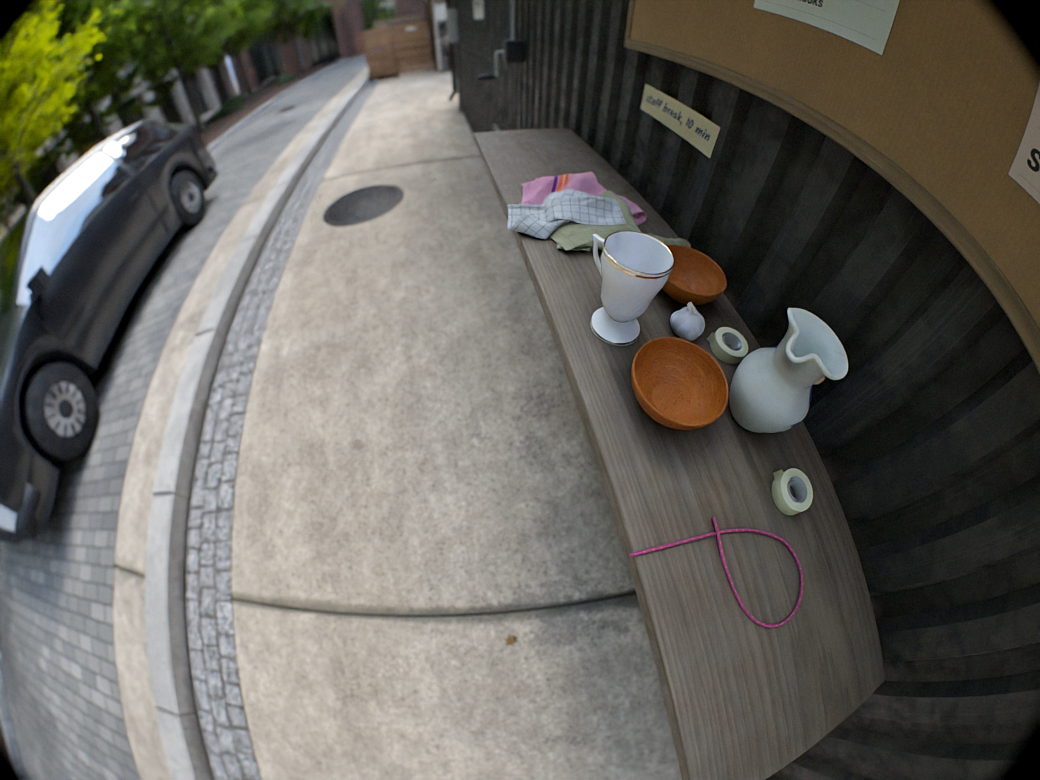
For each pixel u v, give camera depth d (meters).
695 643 0.268
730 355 0.427
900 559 0.225
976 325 0.130
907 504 0.234
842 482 0.335
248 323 1.785
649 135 0.578
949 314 0.160
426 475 1.335
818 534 0.313
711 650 0.262
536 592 1.113
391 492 1.296
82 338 1.249
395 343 1.674
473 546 1.198
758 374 0.332
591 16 0.581
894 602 0.228
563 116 0.952
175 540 1.046
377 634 1.019
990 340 0.121
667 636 0.275
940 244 0.156
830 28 0.133
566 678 0.951
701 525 0.332
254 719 0.768
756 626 0.269
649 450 0.378
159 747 0.535
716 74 0.328
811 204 0.299
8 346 0.615
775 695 0.223
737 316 0.491
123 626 0.823
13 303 0.647
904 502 0.235
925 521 0.205
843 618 0.253
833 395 0.342
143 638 0.827
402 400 1.508
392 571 1.142
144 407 1.480
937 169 0.115
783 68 0.226
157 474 1.144
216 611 0.981
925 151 0.119
